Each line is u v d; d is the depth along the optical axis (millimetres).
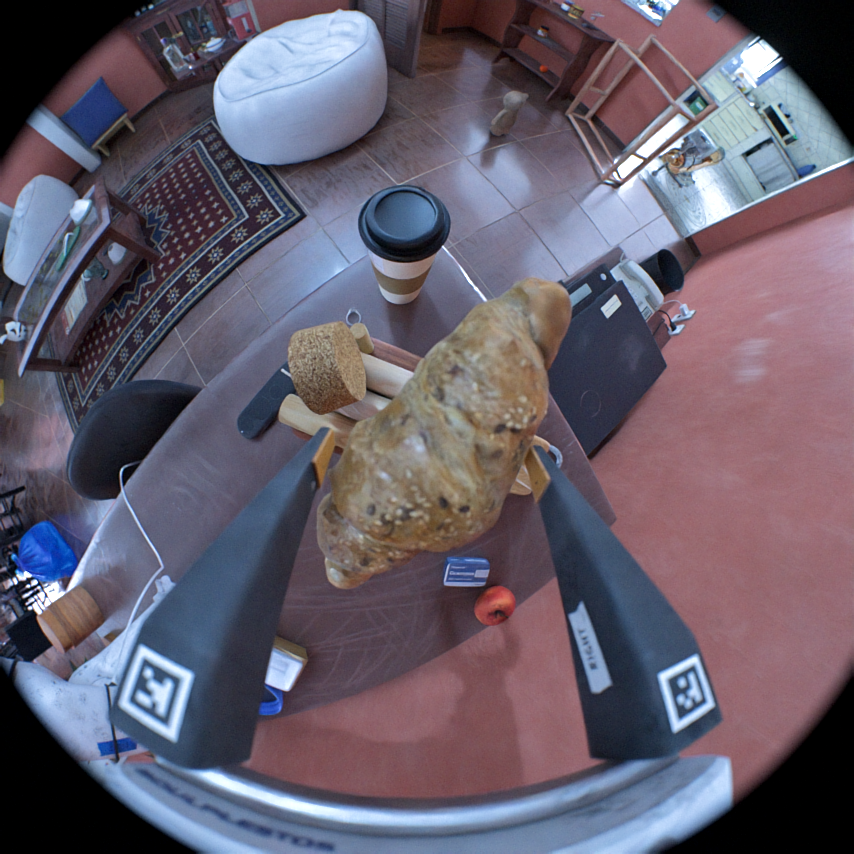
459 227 1147
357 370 187
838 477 121
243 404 350
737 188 1527
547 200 1196
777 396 303
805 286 330
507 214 1172
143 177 849
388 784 188
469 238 1155
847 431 128
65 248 455
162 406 345
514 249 1184
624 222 1267
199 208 957
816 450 176
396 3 509
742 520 241
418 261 232
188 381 1022
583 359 587
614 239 1259
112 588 311
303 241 1062
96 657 121
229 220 993
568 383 584
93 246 533
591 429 598
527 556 417
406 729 287
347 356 172
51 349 806
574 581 61
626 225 1269
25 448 764
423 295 375
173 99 779
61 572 719
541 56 973
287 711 377
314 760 254
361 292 364
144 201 879
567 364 581
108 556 311
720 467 340
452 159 1122
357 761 242
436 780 180
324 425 212
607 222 1249
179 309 985
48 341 793
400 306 372
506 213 1171
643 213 1288
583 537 62
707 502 318
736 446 335
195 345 1019
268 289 1056
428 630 403
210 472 347
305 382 153
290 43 503
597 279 607
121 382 946
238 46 487
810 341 265
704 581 229
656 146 1310
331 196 1062
